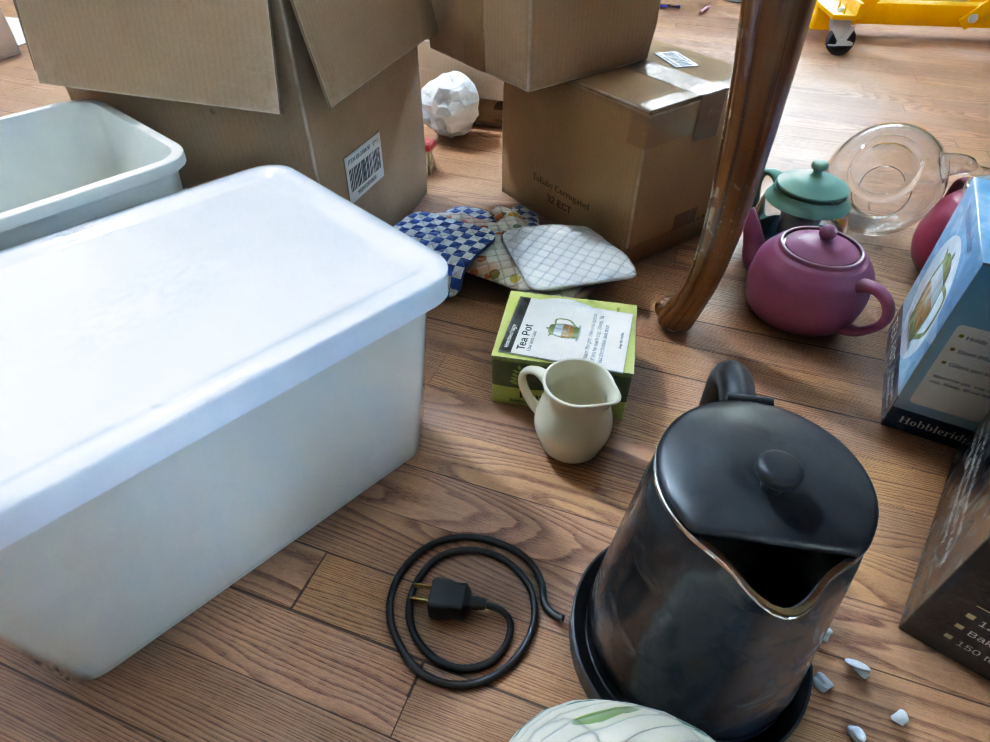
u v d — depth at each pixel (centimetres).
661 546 34.4
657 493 34.2
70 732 44.1
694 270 68.5
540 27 73.6
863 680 47.0
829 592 31.7
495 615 50.6
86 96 73.5
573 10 75.1
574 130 85.1
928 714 45.2
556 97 85.4
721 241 64.3
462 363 73.3
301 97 65.4
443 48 89.0
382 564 53.9
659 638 37.2
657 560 35.0
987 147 120.4
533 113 90.7
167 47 63.4
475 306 81.6
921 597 47.9
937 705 45.7
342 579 52.9
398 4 77.2
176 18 61.7
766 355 74.6
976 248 55.3
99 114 70.9
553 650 48.5
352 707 45.4
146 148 66.0
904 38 176.5
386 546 55.2
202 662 47.7
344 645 48.7
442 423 66.2
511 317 68.7
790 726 42.6
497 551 54.9
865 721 44.9
